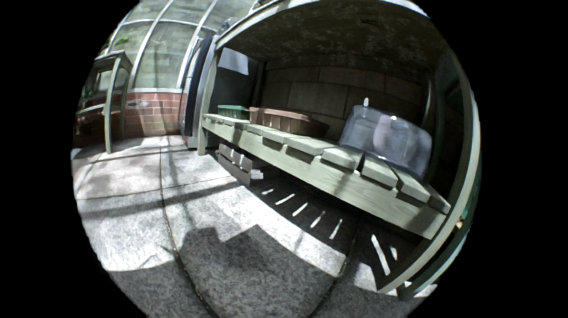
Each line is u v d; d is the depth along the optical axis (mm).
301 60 666
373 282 150
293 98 796
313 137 434
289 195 565
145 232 169
